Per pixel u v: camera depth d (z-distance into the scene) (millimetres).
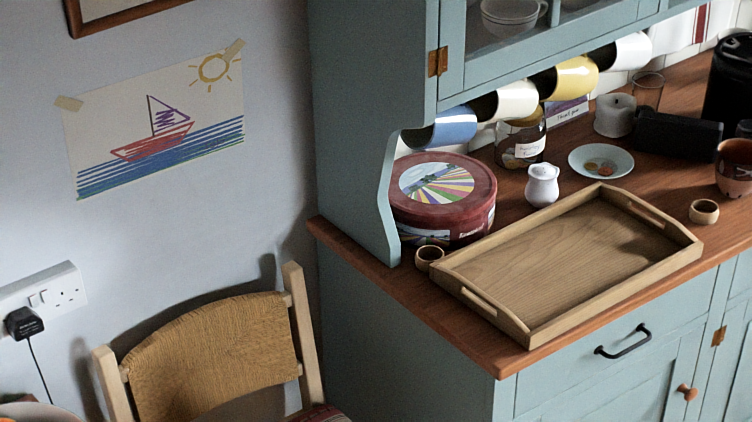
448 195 2295
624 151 2503
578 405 2372
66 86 1943
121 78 1995
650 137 2499
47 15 1855
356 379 2577
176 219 2232
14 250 2062
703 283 2389
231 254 2362
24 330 2082
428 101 1958
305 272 2513
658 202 2412
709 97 2525
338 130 2198
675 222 2290
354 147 2181
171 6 1952
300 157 2324
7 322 2082
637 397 2504
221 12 2035
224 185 2253
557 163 2508
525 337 2104
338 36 2061
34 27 1854
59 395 2308
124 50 1968
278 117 2236
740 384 2760
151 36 1983
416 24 1878
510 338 2138
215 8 2024
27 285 2090
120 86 2001
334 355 2608
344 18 2023
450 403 2309
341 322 2512
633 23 2148
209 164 2204
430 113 1976
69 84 1945
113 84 1991
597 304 2161
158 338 2281
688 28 2621
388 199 2287
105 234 2156
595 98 2680
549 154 2531
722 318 2525
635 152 2534
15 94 1899
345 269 2395
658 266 2220
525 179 2470
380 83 2026
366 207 2243
